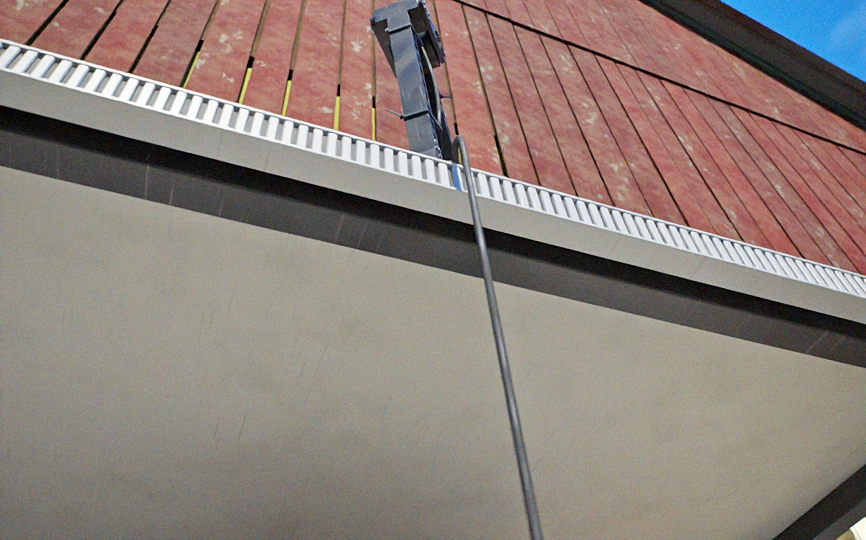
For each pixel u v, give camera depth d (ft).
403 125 14.163
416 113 3.056
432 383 2.656
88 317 2.358
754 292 2.334
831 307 2.397
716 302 2.307
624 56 23.053
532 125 16.508
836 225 19.040
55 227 2.120
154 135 1.861
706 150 19.607
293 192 1.986
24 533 3.169
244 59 13.761
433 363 2.586
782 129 23.871
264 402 2.678
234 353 2.502
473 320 2.455
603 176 15.887
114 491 2.998
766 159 20.967
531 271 2.168
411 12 3.487
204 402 2.661
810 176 21.257
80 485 2.959
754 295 2.343
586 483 3.135
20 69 1.759
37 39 11.679
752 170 19.821
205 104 1.938
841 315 2.424
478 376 2.644
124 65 12.083
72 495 3.002
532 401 2.753
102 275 2.247
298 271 2.276
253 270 2.264
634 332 2.534
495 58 18.816
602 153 16.803
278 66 14.073
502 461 2.998
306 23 16.065
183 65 12.797
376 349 2.524
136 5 13.765
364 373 2.602
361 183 1.987
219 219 2.131
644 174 16.848
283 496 3.084
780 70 29.014
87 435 2.752
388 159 2.024
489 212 2.073
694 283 2.350
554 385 2.698
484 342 2.528
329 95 13.969
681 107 21.616
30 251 2.173
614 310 2.458
